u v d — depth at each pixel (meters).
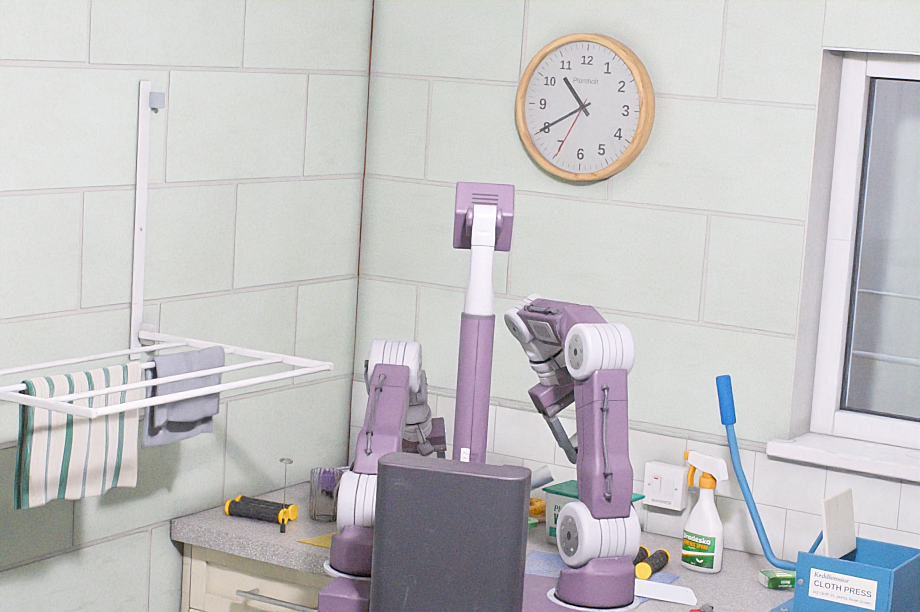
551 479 3.778
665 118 3.840
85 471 3.188
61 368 3.481
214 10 3.722
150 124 3.604
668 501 3.868
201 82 3.716
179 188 3.701
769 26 3.707
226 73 3.779
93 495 3.212
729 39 3.753
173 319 3.735
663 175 3.854
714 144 3.789
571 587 2.969
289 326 4.069
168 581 3.827
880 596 3.281
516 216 4.042
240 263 3.895
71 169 3.437
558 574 3.581
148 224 3.636
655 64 3.841
